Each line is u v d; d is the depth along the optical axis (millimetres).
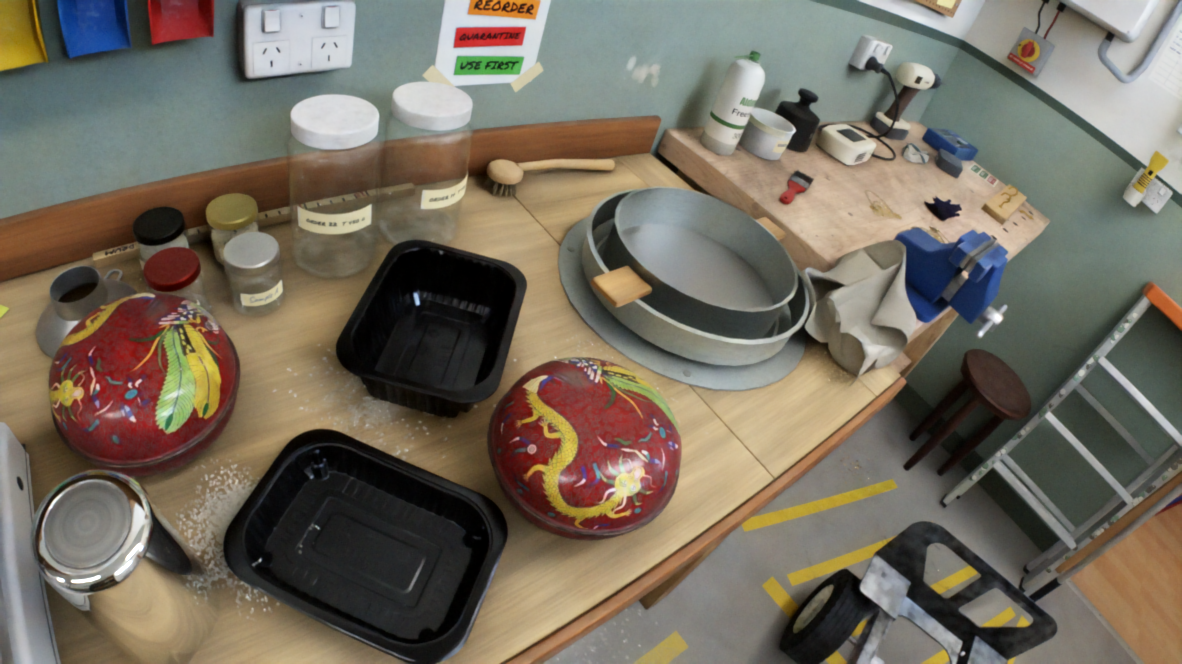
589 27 765
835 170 1125
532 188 829
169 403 346
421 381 538
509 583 426
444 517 449
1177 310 1177
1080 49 1287
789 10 984
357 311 499
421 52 643
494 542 418
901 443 1944
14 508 282
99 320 357
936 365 1945
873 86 1393
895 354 757
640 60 867
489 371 507
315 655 345
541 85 791
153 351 355
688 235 824
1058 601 1583
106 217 503
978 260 722
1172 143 1161
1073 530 1504
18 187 428
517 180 779
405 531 432
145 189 517
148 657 287
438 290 614
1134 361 1385
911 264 823
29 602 253
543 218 782
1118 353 1422
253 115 564
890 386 734
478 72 710
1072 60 1316
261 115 571
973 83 1576
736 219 802
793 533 1558
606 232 790
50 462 363
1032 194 1532
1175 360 1281
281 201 641
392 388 481
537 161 815
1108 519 1365
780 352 713
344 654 352
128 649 275
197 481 403
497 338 544
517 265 698
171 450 354
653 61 885
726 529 514
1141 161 1245
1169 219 1220
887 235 975
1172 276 1247
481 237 718
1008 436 1775
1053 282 1547
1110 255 1384
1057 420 1466
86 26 361
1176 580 1788
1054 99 1395
